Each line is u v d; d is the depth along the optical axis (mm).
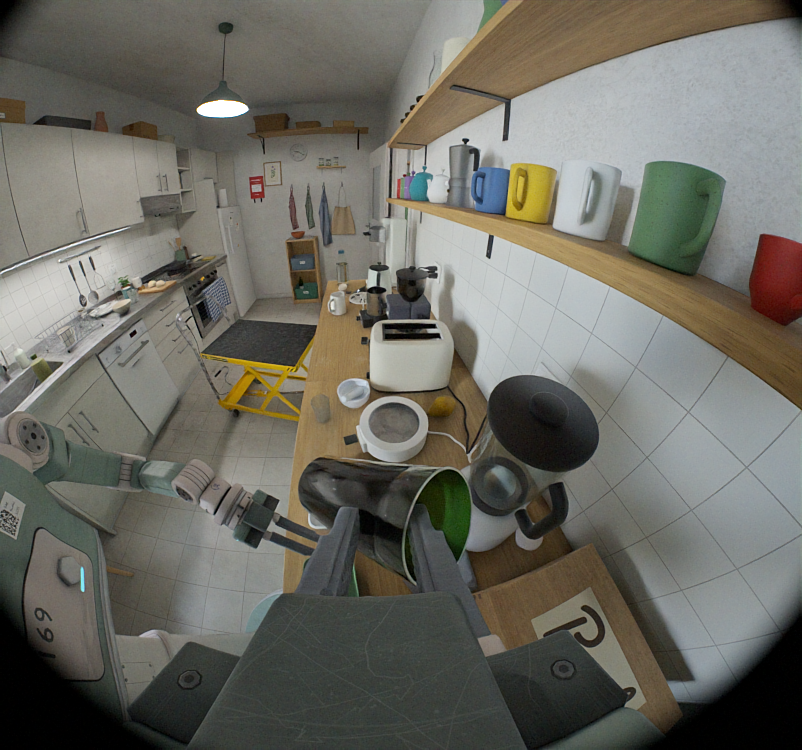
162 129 1546
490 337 711
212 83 1377
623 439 277
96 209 864
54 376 519
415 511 108
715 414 149
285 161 2636
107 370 857
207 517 886
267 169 2613
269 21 822
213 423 1459
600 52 198
